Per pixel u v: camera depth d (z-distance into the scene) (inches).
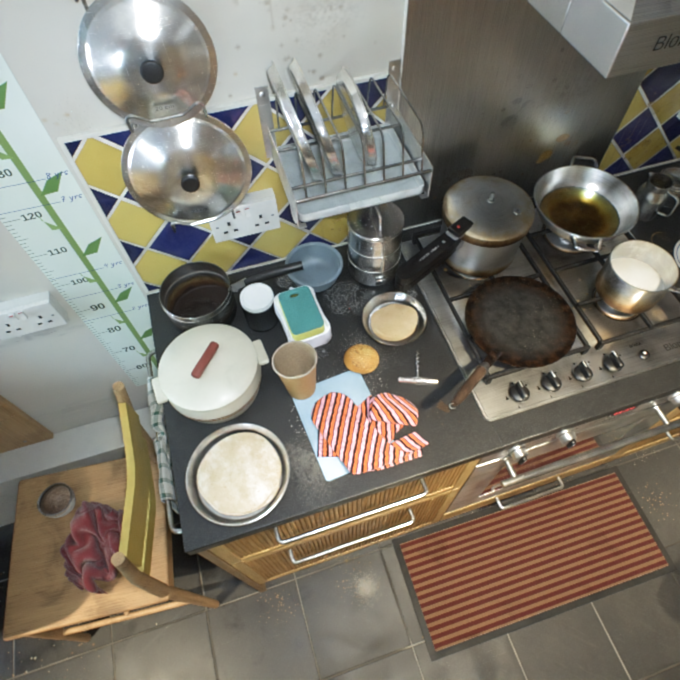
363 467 38.55
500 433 40.95
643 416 50.78
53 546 53.76
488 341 42.95
